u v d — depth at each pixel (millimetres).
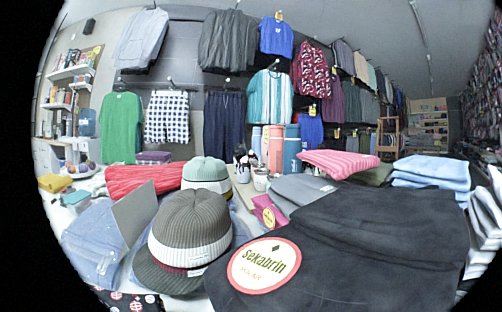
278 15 1399
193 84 1274
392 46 1887
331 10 1427
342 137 2225
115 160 637
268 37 1352
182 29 1143
